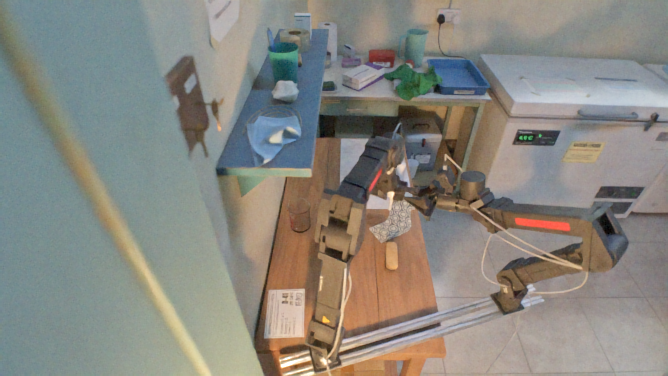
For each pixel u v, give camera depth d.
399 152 0.911
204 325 0.321
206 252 0.332
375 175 0.740
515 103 1.795
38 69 0.137
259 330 0.959
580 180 2.111
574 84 1.951
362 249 1.172
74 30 0.156
